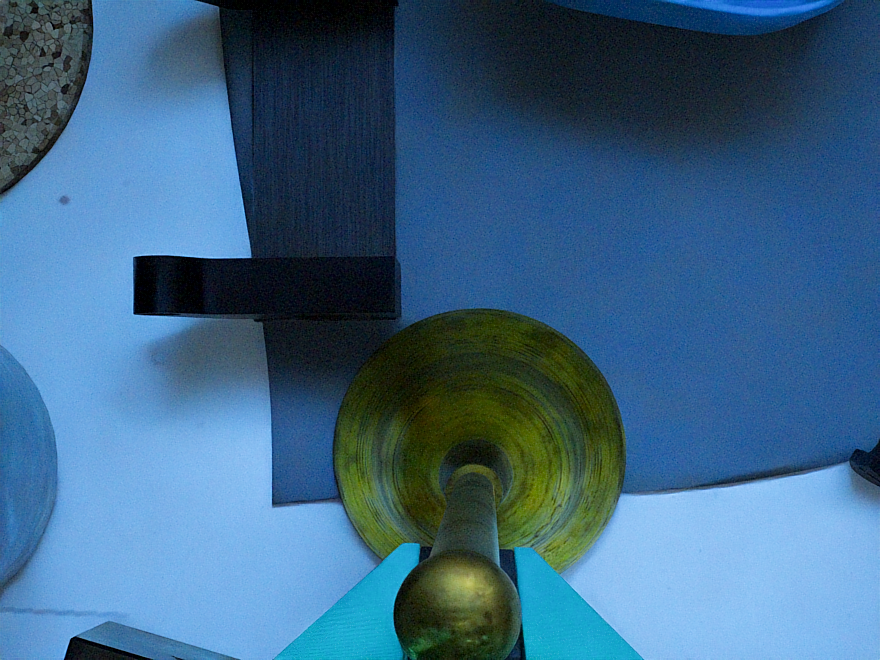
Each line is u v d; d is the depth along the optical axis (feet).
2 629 1.100
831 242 1.085
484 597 0.362
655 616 1.077
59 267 1.117
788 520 1.077
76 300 1.115
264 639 1.090
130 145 1.121
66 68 1.108
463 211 1.100
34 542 1.077
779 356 1.081
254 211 1.078
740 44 1.100
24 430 1.022
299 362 1.098
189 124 1.120
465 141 1.104
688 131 1.098
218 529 1.098
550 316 1.093
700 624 1.075
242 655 1.090
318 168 1.077
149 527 1.100
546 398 0.938
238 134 1.112
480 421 0.890
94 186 1.121
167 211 1.116
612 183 1.098
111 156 1.121
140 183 1.119
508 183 1.101
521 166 1.102
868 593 1.071
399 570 0.525
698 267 1.091
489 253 1.098
